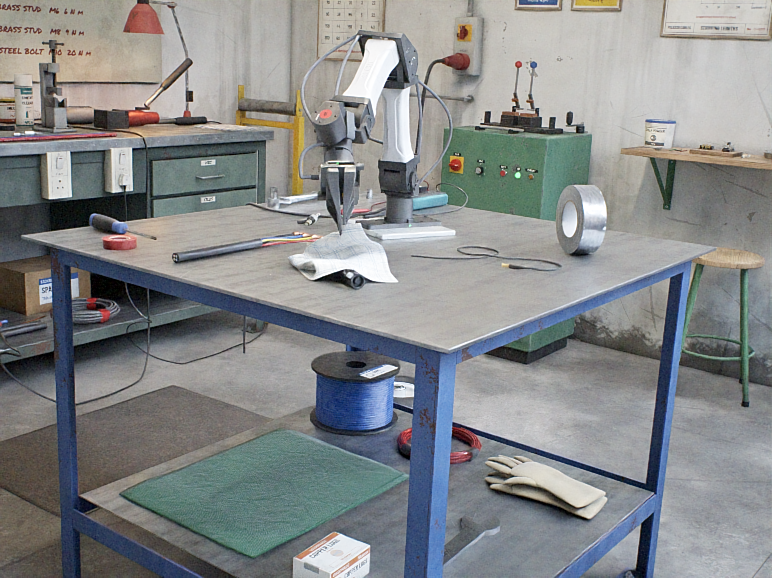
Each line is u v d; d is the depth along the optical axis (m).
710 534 2.638
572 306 1.741
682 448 3.216
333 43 4.966
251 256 1.880
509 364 4.003
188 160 3.776
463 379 3.792
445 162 4.067
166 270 1.734
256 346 4.083
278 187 5.287
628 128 4.069
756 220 3.806
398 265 1.862
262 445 2.453
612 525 2.134
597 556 2.068
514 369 3.942
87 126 3.863
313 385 3.646
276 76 5.120
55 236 1.980
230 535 1.999
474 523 2.085
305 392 3.568
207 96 4.766
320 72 5.062
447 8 4.520
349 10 4.868
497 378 3.823
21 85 3.650
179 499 2.142
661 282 4.090
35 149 3.217
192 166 3.798
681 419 3.477
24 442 3.014
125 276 1.848
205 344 4.078
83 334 3.543
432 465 1.455
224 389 3.560
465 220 2.400
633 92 4.030
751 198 3.804
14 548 2.400
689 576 2.417
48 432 3.098
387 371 2.593
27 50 3.925
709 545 2.577
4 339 3.170
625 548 2.539
